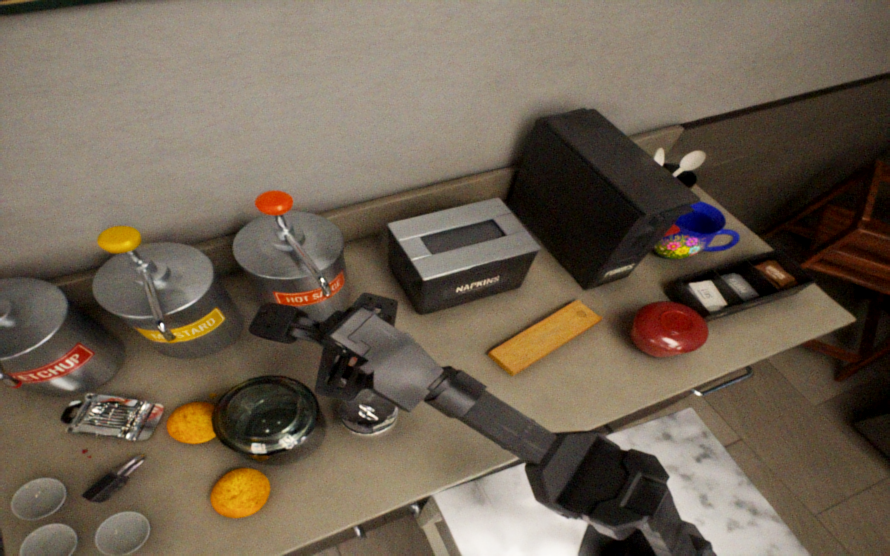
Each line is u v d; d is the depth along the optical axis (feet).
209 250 2.969
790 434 5.908
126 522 2.420
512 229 2.920
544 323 3.087
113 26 1.814
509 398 2.878
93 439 2.625
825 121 4.794
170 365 2.872
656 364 3.049
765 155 4.959
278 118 2.425
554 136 2.872
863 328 6.782
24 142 2.061
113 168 2.324
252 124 2.399
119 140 2.212
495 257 2.802
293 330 1.940
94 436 2.633
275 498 2.519
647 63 3.091
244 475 2.474
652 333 2.853
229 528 2.433
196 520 2.444
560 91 3.015
